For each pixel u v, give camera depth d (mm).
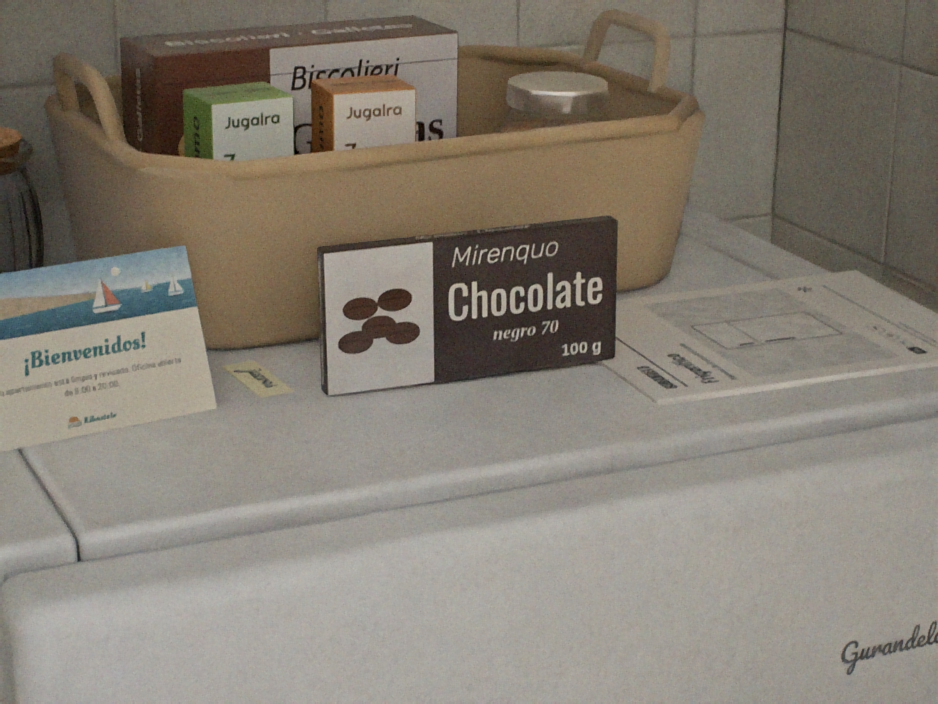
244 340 1053
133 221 1052
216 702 820
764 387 1011
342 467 911
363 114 1078
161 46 1146
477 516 867
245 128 1055
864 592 950
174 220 1020
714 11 1542
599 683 900
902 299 1145
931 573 964
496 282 1005
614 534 878
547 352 1027
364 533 849
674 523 890
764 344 1070
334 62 1171
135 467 908
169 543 856
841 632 952
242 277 1036
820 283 1170
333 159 1029
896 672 975
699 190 1587
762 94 1584
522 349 1022
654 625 903
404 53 1190
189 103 1065
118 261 959
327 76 1172
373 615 839
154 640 799
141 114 1154
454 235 992
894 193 1471
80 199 1138
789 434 979
